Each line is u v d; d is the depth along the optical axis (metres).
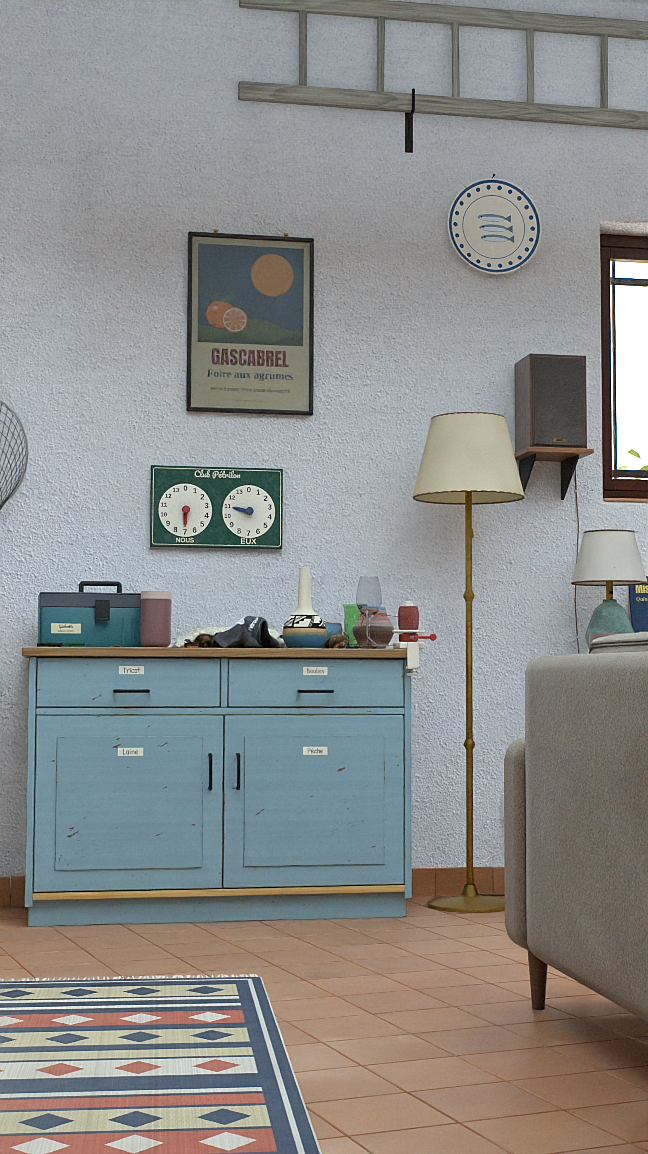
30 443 5.004
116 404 5.064
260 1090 2.702
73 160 5.094
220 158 5.185
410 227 5.288
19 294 5.032
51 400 5.026
